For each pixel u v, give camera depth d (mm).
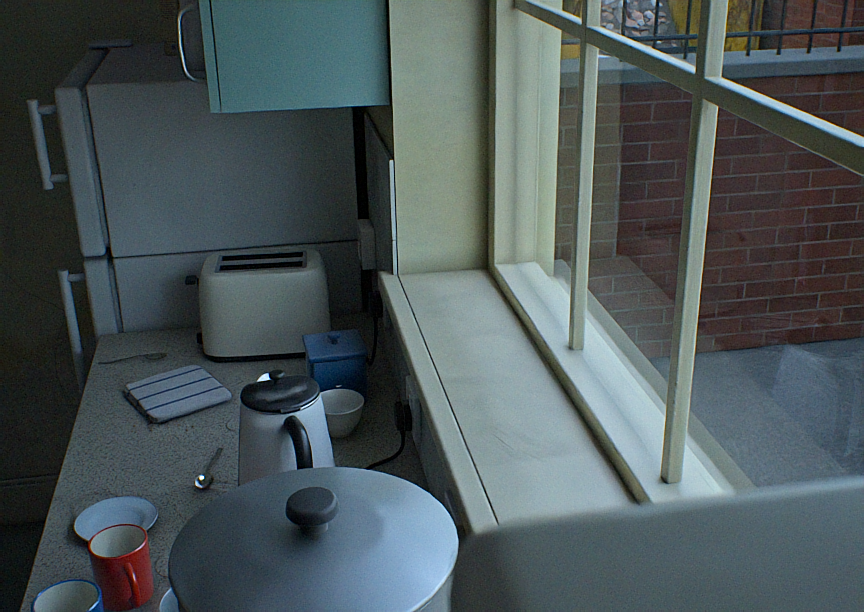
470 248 1904
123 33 2668
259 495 916
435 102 1781
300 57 1729
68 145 2085
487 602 129
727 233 4010
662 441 1282
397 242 1872
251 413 1486
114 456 1774
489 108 1792
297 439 1431
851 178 4016
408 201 1845
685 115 3779
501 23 1693
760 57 3815
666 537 137
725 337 4202
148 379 2003
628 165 3817
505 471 1273
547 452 1313
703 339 4186
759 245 4059
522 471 1272
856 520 140
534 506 1202
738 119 3826
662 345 4161
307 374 1972
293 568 811
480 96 1792
